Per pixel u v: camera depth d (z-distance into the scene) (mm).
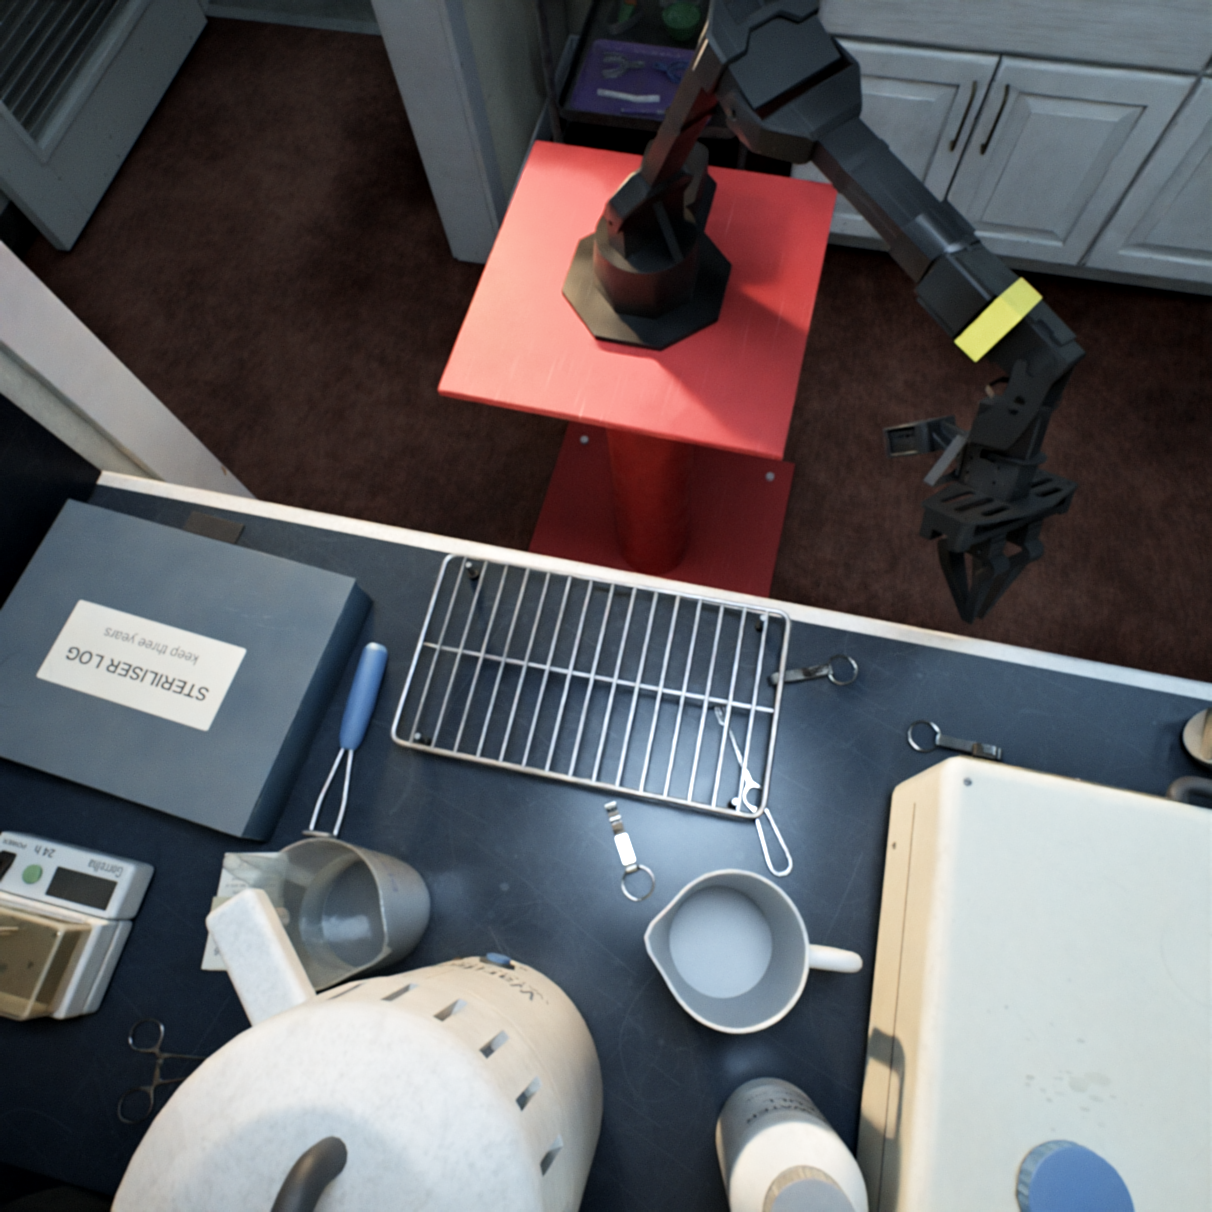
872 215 601
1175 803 569
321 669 756
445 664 800
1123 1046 511
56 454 835
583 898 714
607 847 729
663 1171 637
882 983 632
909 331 1966
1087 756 741
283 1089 359
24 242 2179
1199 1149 489
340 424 1937
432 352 2004
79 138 2133
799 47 613
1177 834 556
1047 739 748
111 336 2067
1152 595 1691
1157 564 1716
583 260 1036
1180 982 523
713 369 976
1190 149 1576
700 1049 667
